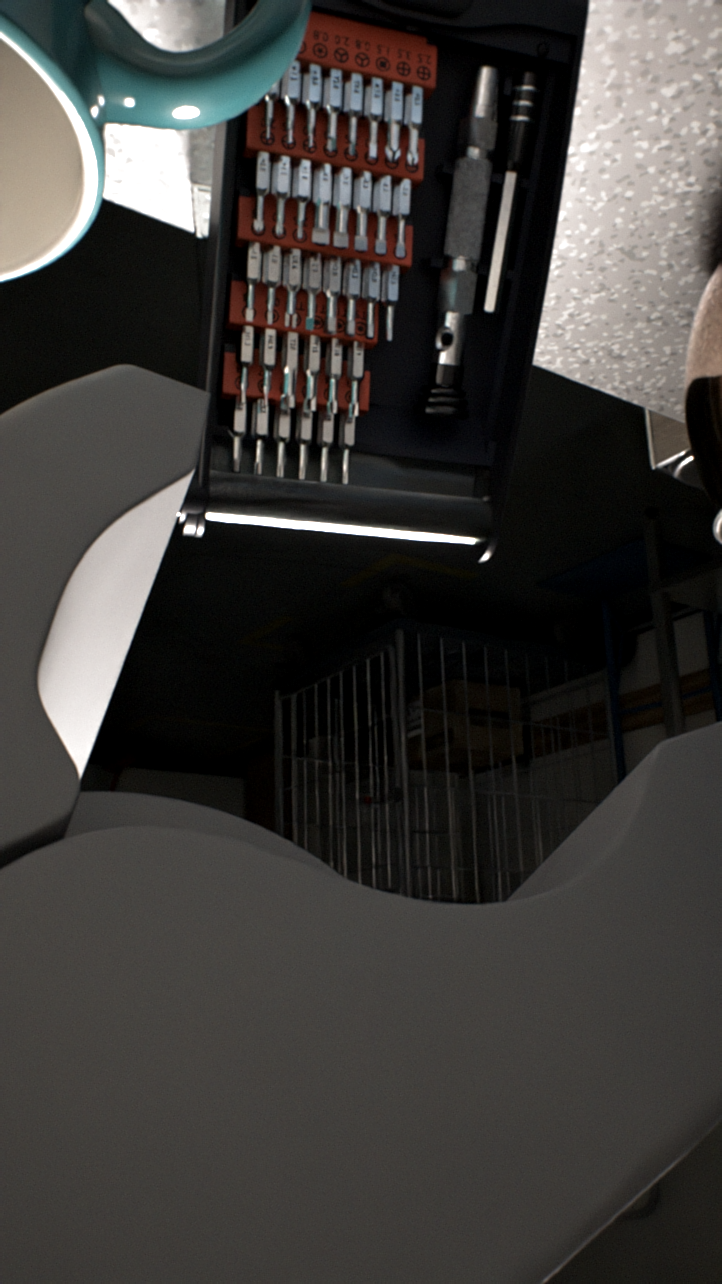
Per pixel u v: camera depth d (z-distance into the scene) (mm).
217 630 3529
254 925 92
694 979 108
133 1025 83
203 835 96
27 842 90
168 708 4426
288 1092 84
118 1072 80
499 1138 89
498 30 263
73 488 120
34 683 99
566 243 366
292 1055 86
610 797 140
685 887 117
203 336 271
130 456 130
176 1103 81
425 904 100
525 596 3317
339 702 4418
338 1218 80
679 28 286
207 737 4921
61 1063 79
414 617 3125
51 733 96
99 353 2023
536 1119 91
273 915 93
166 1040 83
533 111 273
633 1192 91
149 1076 81
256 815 5224
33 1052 79
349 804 4858
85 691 150
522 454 2450
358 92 257
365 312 275
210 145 319
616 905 110
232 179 251
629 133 320
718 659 3230
